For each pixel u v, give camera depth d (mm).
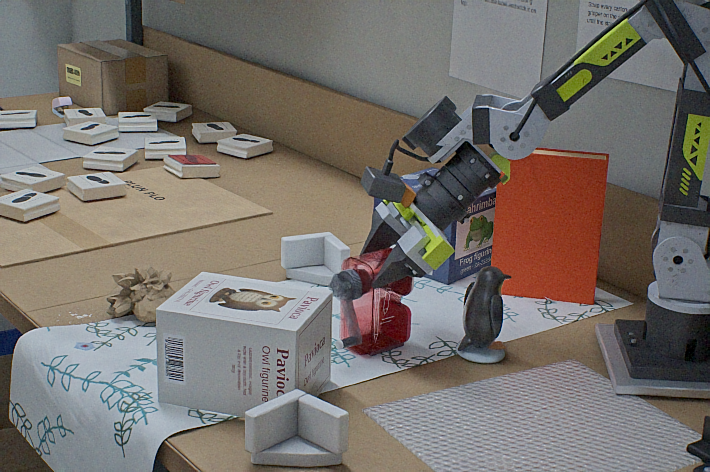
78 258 1766
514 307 1639
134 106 2615
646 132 1672
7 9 3126
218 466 1219
